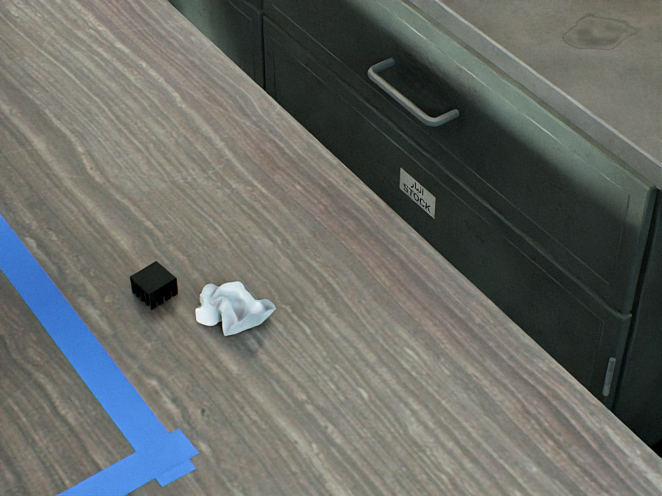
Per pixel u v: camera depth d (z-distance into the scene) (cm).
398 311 115.9
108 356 112.3
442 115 154.5
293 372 111.0
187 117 134.7
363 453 105.2
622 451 105.2
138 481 103.3
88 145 131.7
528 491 102.6
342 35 170.0
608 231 141.0
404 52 159.6
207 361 111.9
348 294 117.3
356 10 164.7
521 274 158.0
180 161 129.9
